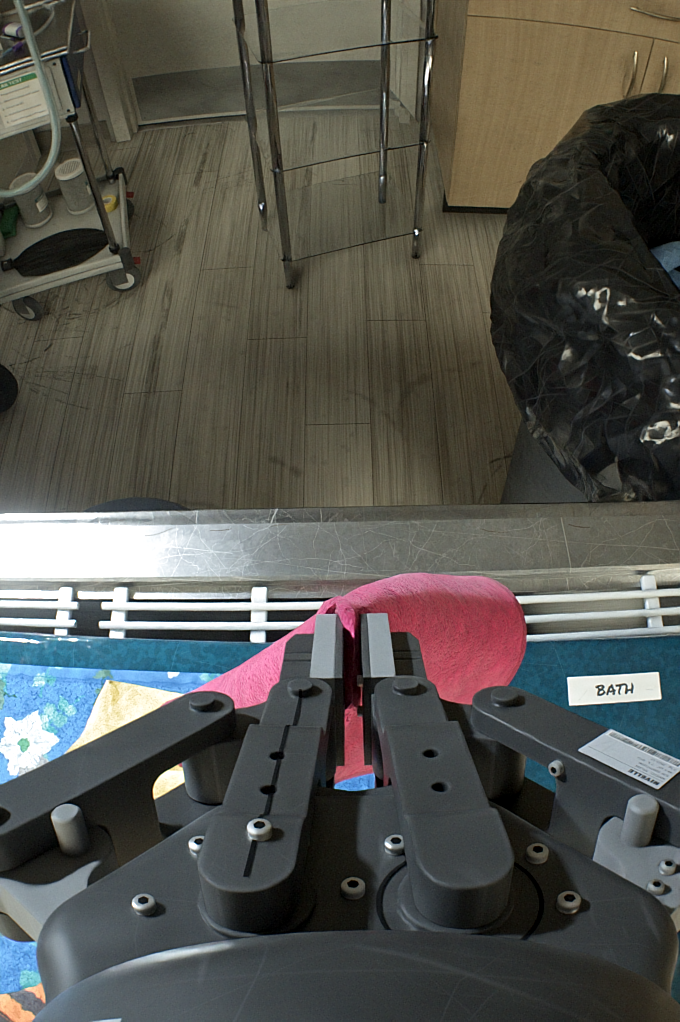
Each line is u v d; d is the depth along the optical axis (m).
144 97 2.189
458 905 0.075
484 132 1.676
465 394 1.730
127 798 0.110
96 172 2.188
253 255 1.958
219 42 2.011
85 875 0.093
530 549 0.554
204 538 0.562
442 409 1.710
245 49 1.445
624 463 0.707
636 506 0.566
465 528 0.563
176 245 1.990
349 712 0.175
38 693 0.473
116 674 0.480
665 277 0.654
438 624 0.224
